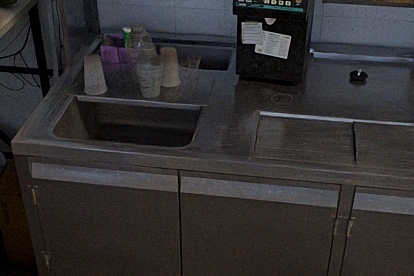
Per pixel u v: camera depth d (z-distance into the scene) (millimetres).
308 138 1781
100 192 1771
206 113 1870
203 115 1860
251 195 1699
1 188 2214
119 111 2194
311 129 1822
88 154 1700
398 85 2024
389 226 1683
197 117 2159
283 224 1735
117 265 1930
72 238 1893
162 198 1749
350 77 2070
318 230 1728
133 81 2032
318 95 1966
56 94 1947
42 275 2010
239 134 1773
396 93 1979
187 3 2265
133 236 1849
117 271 1945
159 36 2298
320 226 1719
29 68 2513
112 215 1814
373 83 2035
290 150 1730
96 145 1703
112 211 1805
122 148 1692
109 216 1818
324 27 2238
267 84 2026
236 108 1896
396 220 1668
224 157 1657
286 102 1928
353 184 1623
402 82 2042
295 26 1891
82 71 2090
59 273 1992
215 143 1734
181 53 2295
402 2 1816
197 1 2255
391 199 1648
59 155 1717
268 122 1854
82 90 1979
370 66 2139
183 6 2274
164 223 1801
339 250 1758
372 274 1790
